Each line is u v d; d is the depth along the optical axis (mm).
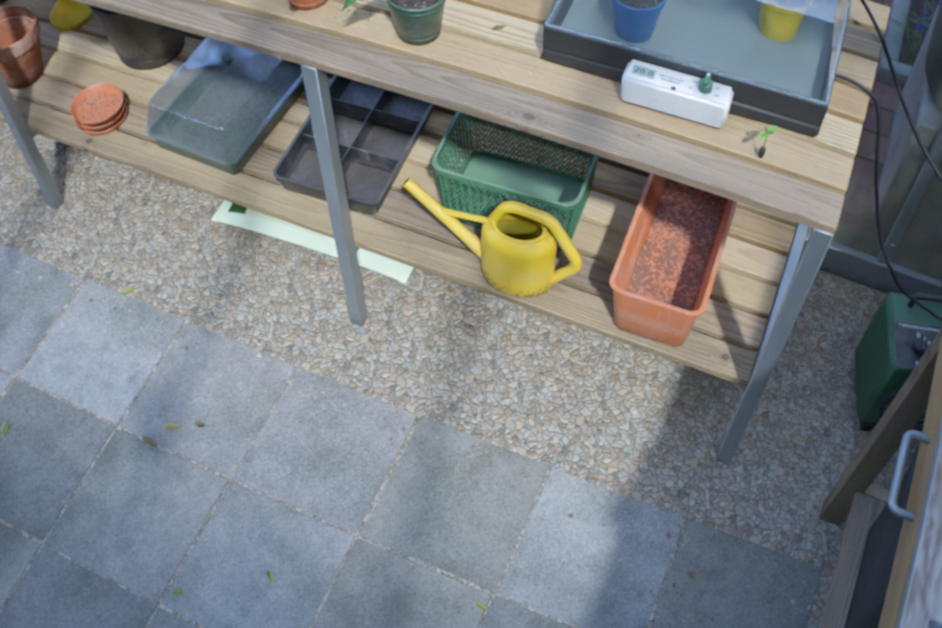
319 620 1934
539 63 1624
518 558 2002
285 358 2260
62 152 2611
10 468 2110
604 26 1625
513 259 1906
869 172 2552
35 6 2531
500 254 1912
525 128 1556
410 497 2076
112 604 1948
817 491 2071
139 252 2427
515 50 1656
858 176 2544
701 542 2014
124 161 2223
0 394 2211
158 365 2252
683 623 1923
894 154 2372
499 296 2020
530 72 1613
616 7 1558
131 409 2190
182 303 2342
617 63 1567
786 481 2085
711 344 1943
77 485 2090
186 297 2353
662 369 2236
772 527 2029
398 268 2315
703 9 1650
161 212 2494
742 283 2020
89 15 2485
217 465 2117
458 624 1929
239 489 2087
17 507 2060
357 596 1961
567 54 1597
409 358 2256
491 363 2249
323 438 2150
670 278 2024
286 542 2023
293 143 2162
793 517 2040
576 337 2284
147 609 1943
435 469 2110
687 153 1516
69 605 1945
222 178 2184
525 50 1647
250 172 2201
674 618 1929
